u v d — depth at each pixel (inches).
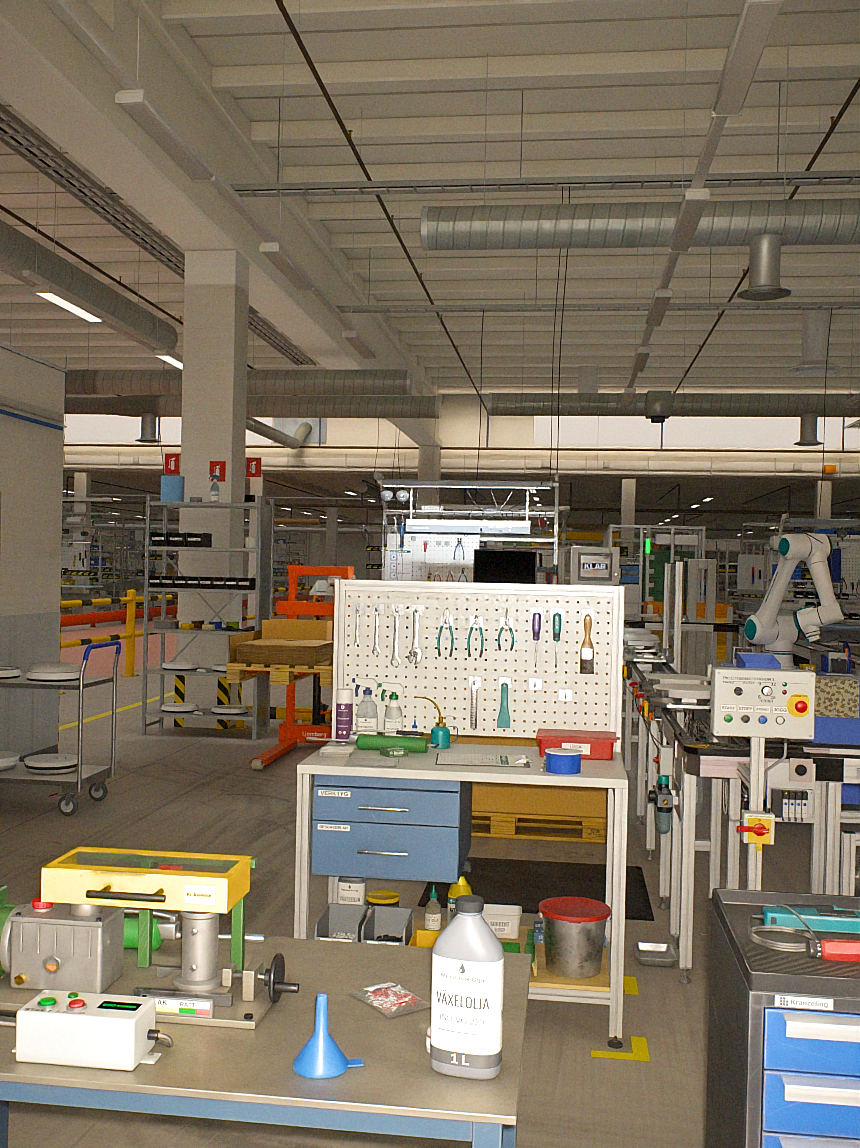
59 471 341.43
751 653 311.03
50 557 336.85
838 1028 65.50
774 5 187.91
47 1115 123.88
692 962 177.27
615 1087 133.69
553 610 167.13
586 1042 146.27
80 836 249.19
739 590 565.57
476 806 257.53
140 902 72.64
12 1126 121.31
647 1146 120.11
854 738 286.98
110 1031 63.75
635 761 364.54
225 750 367.96
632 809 290.64
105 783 309.05
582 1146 119.81
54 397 336.97
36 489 326.99
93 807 278.71
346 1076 63.71
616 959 145.18
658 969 173.80
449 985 63.90
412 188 398.56
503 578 384.46
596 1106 128.83
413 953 84.26
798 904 81.99
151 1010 66.26
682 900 168.13
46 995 66.89
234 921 77.82
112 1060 63.75
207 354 415.26
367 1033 69.64
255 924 191.11
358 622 171.02
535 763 154.50
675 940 184.21
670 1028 151.38
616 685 166.32
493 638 168.39
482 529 377.12
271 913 197.33
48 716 337.95
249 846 243.74
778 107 380.64
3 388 306.66
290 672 324.63
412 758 156.30
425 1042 68.51
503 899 207.55
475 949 63.54
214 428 415.10
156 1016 70.58
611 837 166.09
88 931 73.61
